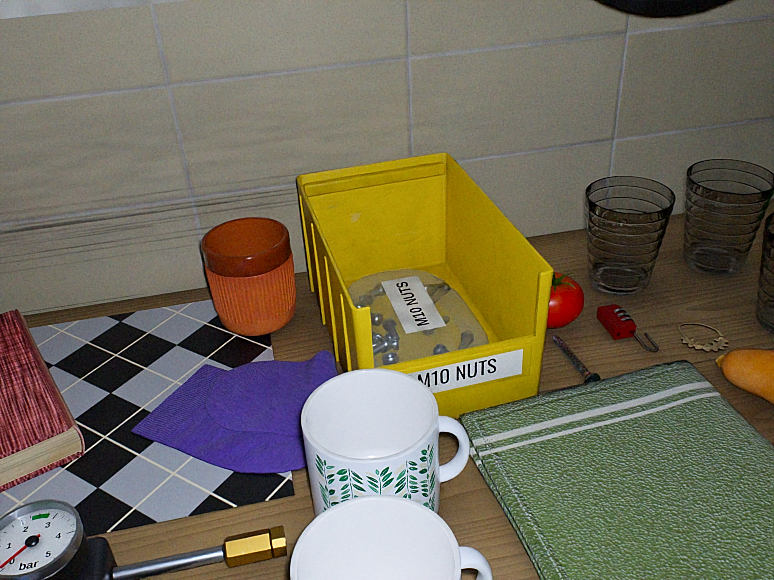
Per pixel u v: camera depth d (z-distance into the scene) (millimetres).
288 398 621
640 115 792
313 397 499
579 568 467
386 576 461
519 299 611
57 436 567
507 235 613
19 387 607
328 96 710
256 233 716
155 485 555
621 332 668
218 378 649
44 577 424
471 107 747
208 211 745
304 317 729
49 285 750
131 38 647
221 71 677
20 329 676
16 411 583
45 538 447
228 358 678
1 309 753
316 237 637
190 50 662
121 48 649
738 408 594
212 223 753
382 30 688
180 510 534
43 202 705
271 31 668
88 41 641
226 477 558
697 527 490
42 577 423
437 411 481
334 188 711
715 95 798
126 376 664
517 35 718
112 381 659
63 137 678
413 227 763
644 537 486
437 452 488
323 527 418
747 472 526
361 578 459
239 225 710
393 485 461
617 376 616
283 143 725
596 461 543
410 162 726
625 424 571
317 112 716
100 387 653
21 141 672
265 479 554
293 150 730
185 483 555
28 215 709
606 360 651
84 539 451
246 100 695
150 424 607
